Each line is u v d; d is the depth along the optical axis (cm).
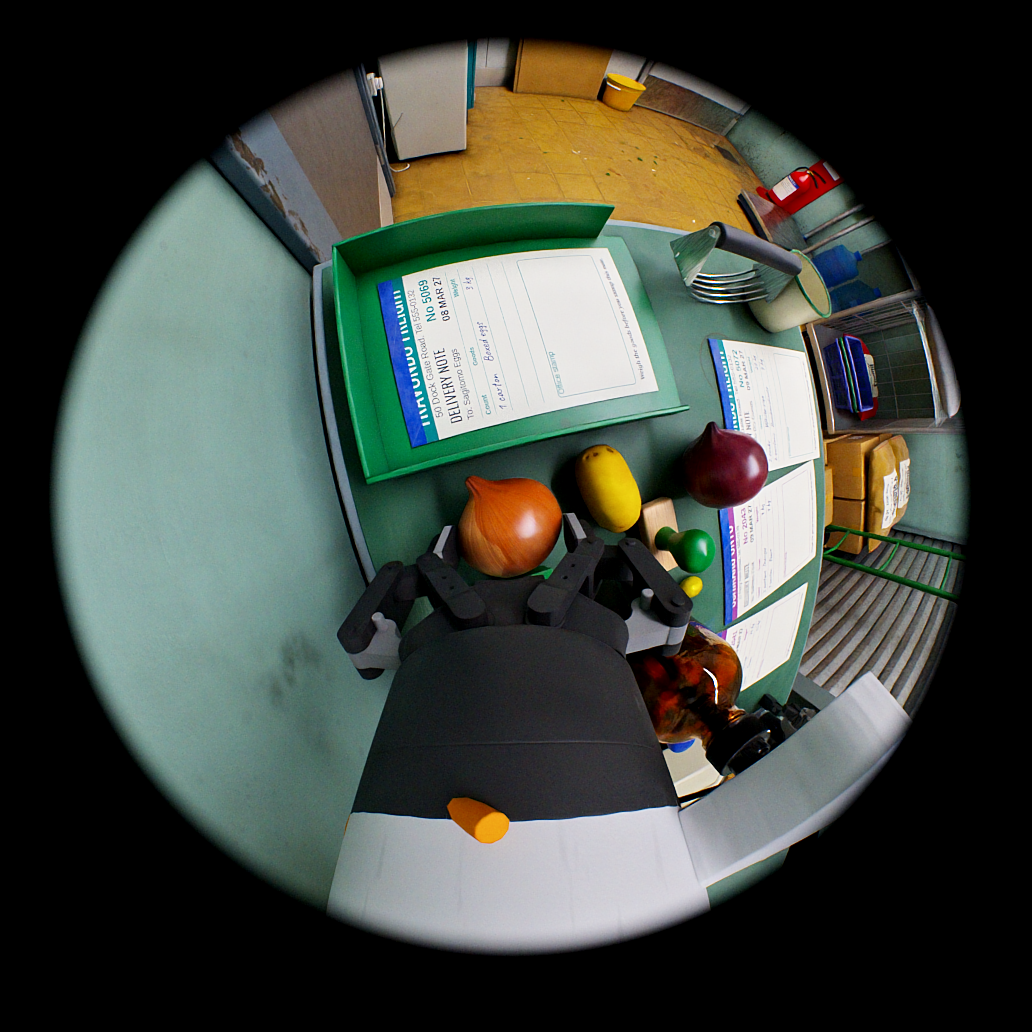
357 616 10.6
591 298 21.2
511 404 21.6
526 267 20.4
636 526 24.6
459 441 21.8
